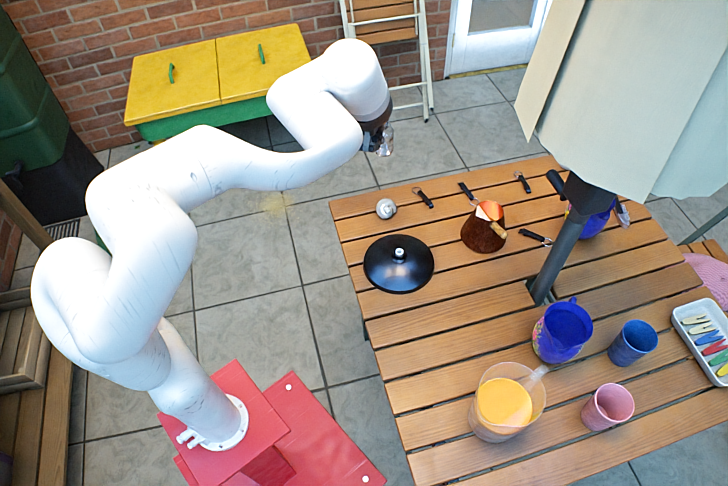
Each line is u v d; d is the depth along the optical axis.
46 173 1.977
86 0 1.867
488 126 2.464
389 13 2.145
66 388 1.437
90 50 2.049
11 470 1.263
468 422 0.846
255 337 1.773
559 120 0.549
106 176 0.457
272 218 2.133
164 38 2.112
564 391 0.869
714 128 0.454
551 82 0.535
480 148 2.360
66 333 0.520
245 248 2.035
